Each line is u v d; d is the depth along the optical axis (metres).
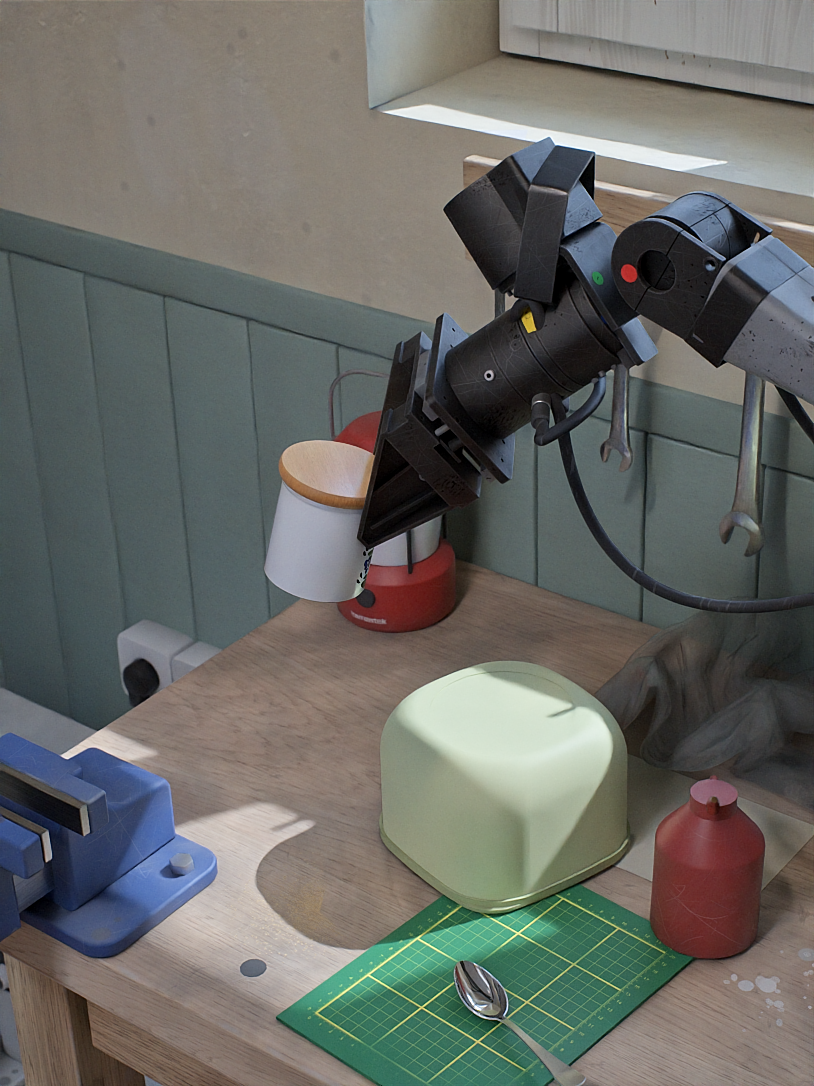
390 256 1.810
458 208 1.154
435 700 1.485
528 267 1.139
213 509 2.096
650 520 1.741
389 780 1.480
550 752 1.421
